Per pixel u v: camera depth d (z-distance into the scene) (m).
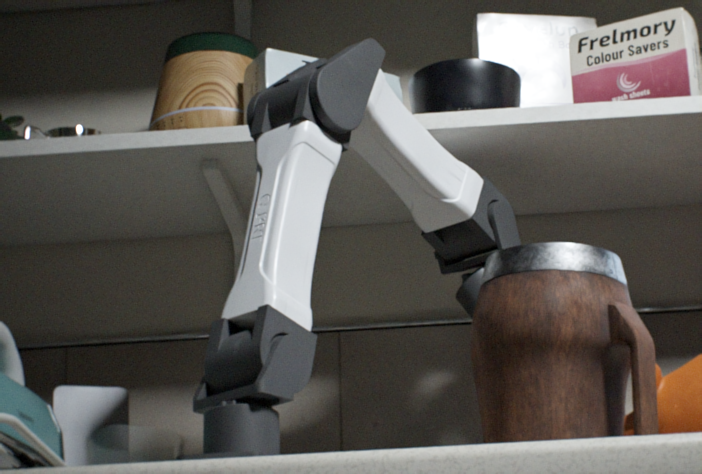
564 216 2.062
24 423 1.605
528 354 1.402
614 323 1.407
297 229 1.611
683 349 1.985
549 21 2.064
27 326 2.065
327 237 2.075
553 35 2.058
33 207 1.992
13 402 1.593
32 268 2.090
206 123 1.949
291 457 1.320
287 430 1.987
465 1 2.169
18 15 2.211
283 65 1.931
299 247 1.606
